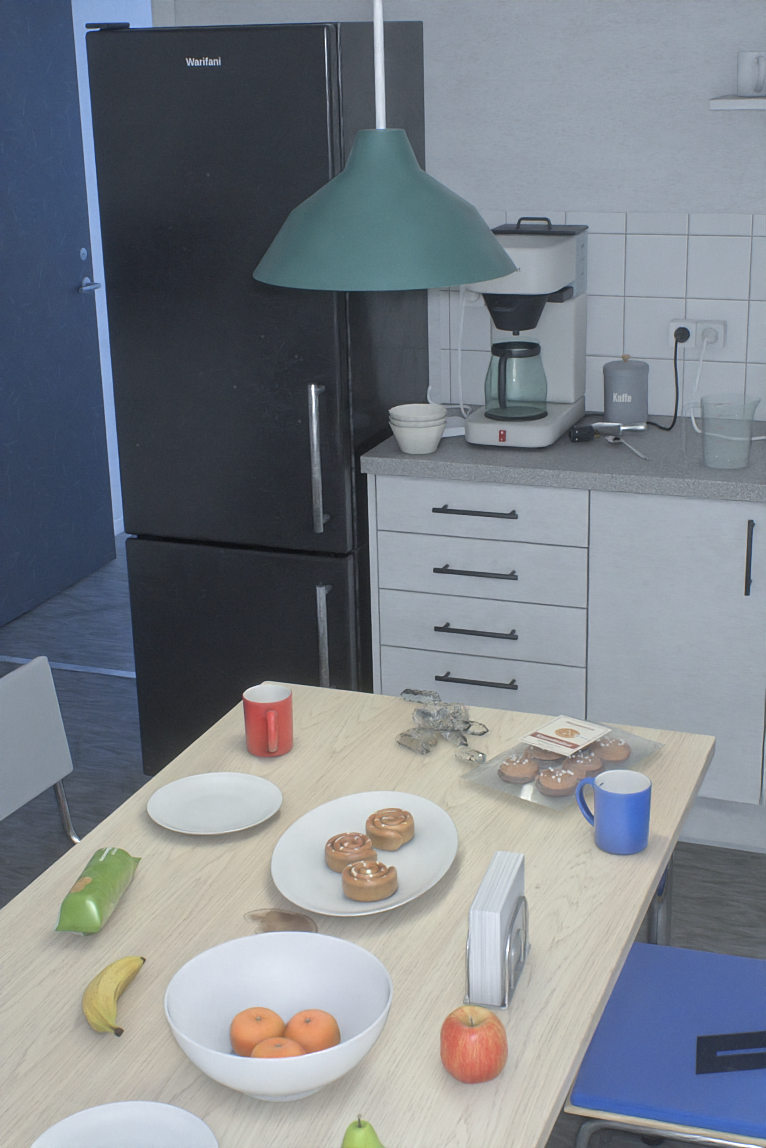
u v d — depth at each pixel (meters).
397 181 2.069
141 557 3.962
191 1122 1.702
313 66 3.433
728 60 3.733
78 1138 1.694
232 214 3.601
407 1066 1.814
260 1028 1.799
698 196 3.849
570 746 2.462
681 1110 2.171
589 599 3.674
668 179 3.862
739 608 3.555
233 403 3.744
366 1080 1.791
